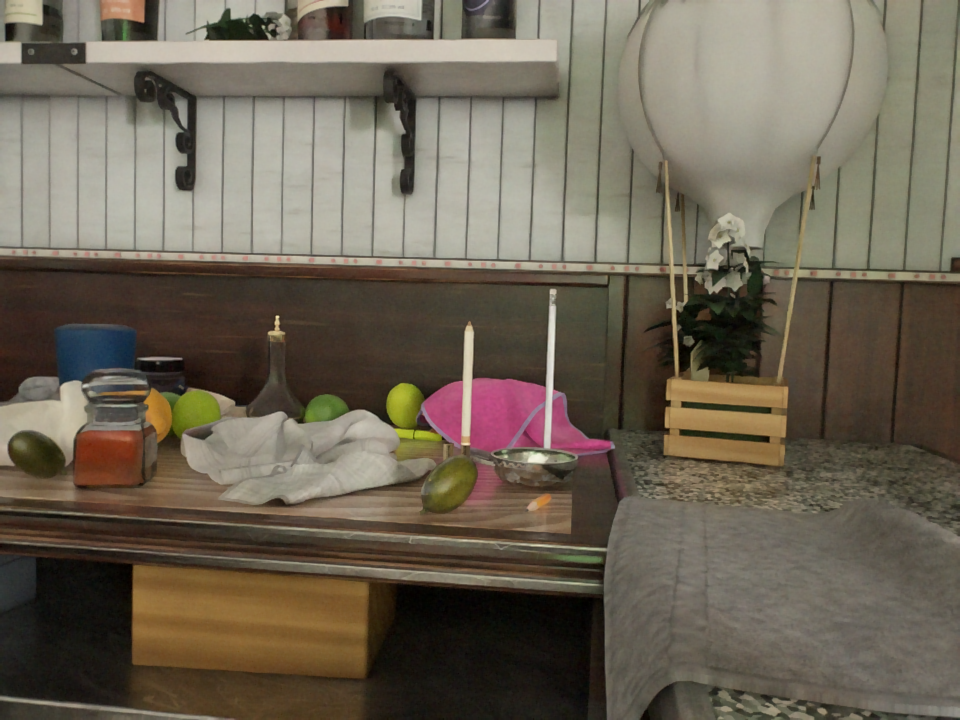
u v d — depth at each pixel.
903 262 1.077
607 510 0.680
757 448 0.882
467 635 0.790
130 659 0.713
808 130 0.816
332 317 1.154
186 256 1.181
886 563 0.510
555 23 1.111
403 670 0.709
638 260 1.117
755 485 0.779
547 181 1.126
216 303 1.174
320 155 1.162
